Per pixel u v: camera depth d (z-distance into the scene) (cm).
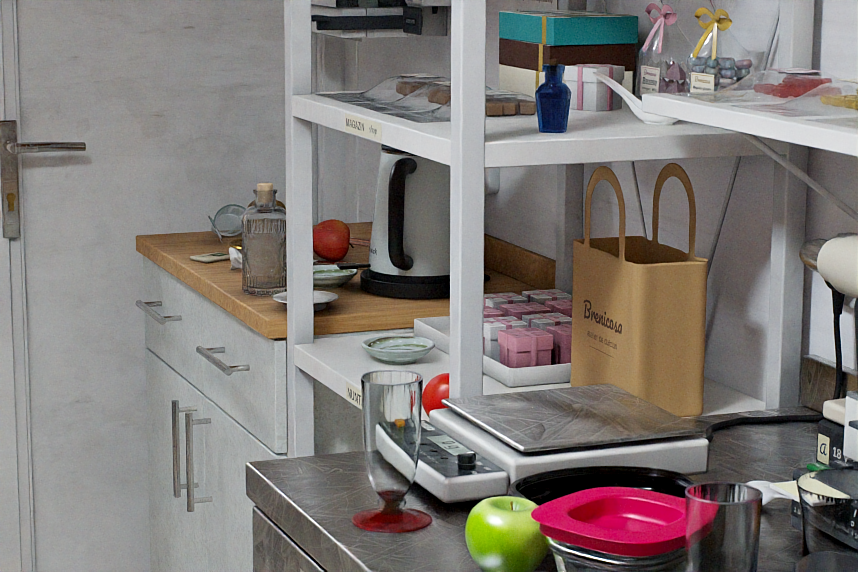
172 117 371.8
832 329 233.4
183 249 339.3
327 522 190.7
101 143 366.5
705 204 259.1
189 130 373.7
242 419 302.0
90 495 377.2
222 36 373.5
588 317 246.4
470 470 195.9
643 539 156.4
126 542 382.1
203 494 326.2
